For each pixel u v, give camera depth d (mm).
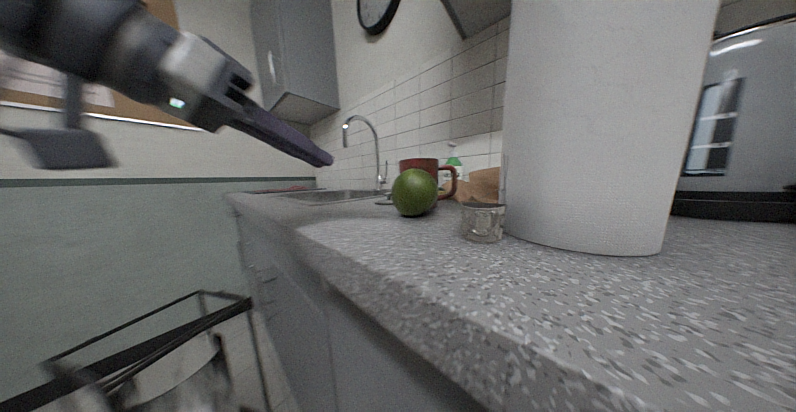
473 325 68
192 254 1024
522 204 145
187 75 115
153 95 120
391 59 811
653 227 109
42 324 719
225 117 147
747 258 107
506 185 163
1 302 660
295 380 557
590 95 107
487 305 74
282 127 184
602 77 103
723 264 101
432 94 692
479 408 117
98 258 801
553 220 128
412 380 160
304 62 937
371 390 217
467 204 171
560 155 120
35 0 83
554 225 128
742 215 182
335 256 141
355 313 216
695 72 95
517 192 149
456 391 128
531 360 56
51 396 743
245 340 1010
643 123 99
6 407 679
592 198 113
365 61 925
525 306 73
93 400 746
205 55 122
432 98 695
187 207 995
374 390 212
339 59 1071
